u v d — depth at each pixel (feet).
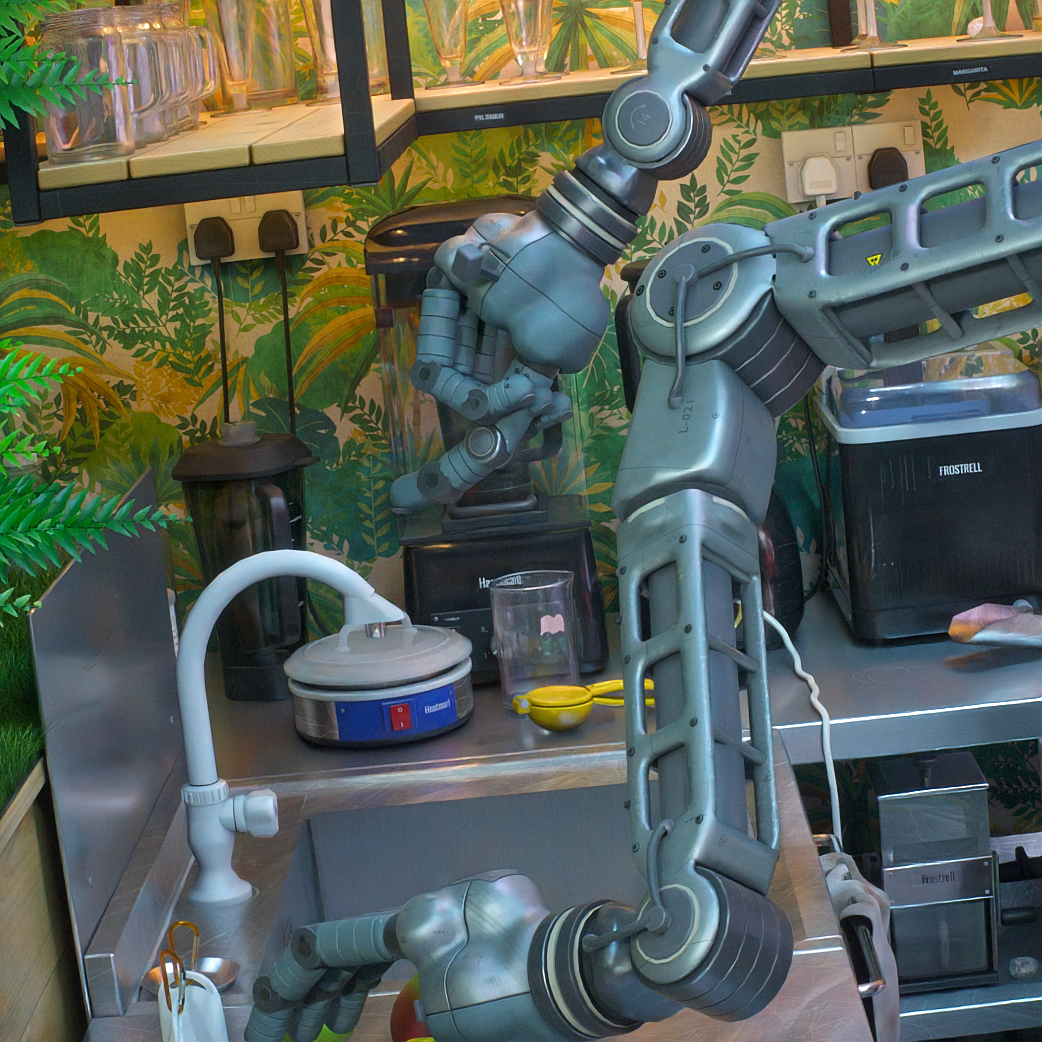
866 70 9.904
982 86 10.979
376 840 9.070
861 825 11.559
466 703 9.761
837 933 7.300
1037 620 9.773
